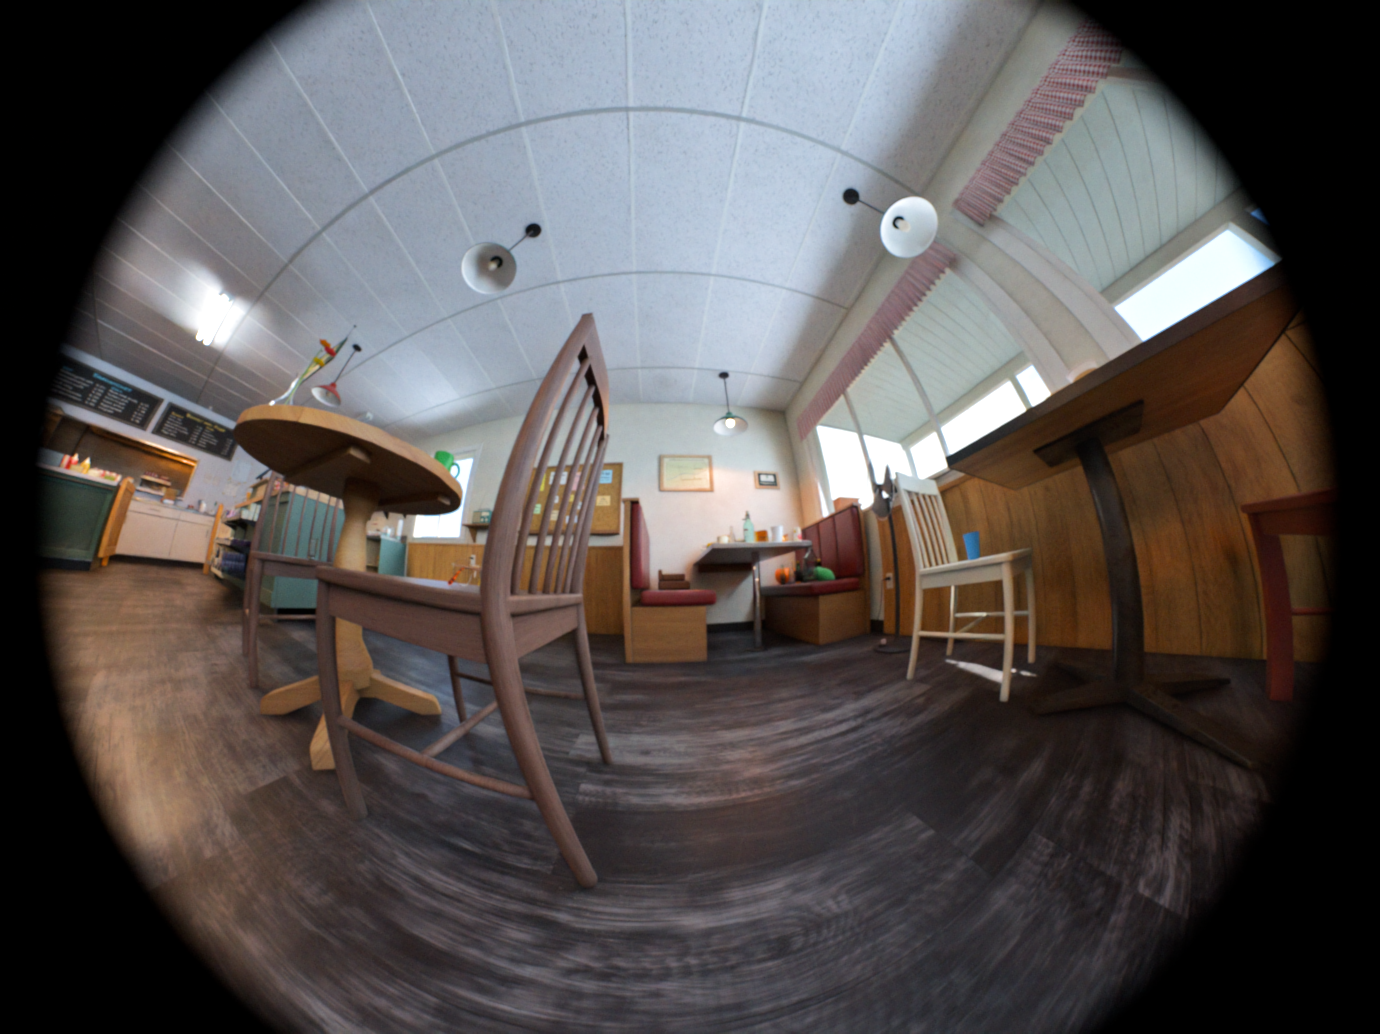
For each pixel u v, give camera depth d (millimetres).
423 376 1745
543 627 341
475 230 641
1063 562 347
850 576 1935
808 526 2664
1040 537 464
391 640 877
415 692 426
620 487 2937
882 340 1263
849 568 1925
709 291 1624
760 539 1849
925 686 607
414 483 480
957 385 1969
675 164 545
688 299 1716
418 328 1162
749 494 3074
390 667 583
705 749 576
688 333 2128
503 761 376
